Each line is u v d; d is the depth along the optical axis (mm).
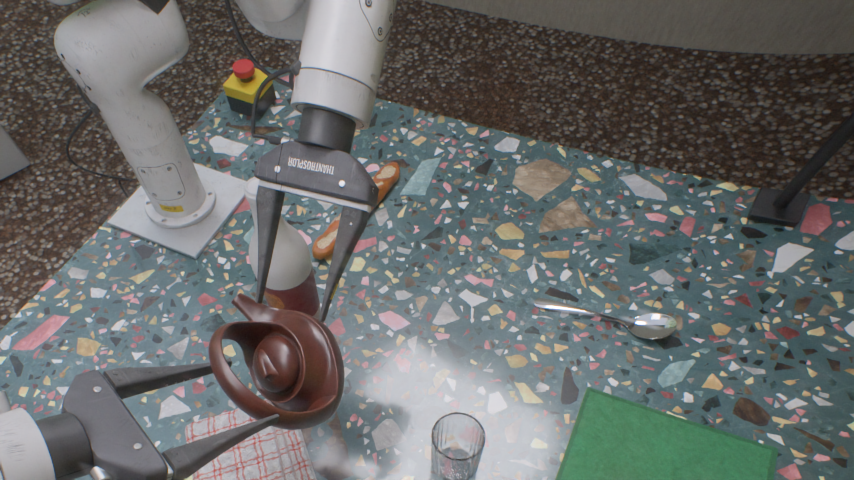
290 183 570
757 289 909
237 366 921
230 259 1026
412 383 881
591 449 808
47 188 2350
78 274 1035
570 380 862
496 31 2585
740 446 795
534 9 2536
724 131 2192
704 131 2203
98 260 1047
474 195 1049
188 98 2548
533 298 935
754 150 2136
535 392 857
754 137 2163
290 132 1166
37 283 2127
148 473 449
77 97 2595
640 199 1011
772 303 895
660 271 939
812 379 835
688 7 2318
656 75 2362
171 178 985
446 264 982
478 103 2390
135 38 825
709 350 867
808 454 787
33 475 413
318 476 823
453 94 2428
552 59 2469
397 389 878
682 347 873
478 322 923
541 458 809
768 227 960
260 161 578
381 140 1135
